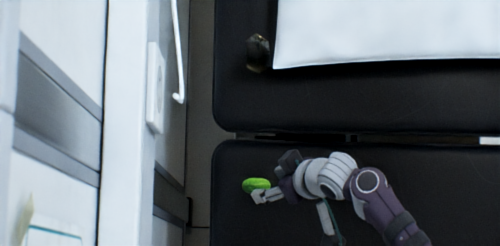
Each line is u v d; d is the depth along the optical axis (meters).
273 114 1.265
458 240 1.237
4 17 0.547
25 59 0.627
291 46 1.222
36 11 0.667
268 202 1.139
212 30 2.038
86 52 0.850
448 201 1.247
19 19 0.572
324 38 1.212
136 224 0.896
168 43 1.525
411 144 1.277
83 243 0.821
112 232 0.894
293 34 1.222
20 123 0.617
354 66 1.272
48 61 0.697
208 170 1.981
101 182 0.905
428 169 1.256
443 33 1.205
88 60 0.860
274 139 1.330
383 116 1.260
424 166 1.257
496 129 1.255
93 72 0.885
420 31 1.200
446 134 1.265
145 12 0.936
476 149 1.263
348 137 1.689
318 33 1.211
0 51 0.543
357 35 1.215
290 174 1.083
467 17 1.191
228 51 1.284
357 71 1.271
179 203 1.710
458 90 1.261
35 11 0.665
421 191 1.250
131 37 0.929
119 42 0.929
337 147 1.270
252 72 1.276
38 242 0.659
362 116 1.261
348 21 1.208
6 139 0.547
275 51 1.237
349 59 1.227
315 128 1.268
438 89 1.263
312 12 1.212
